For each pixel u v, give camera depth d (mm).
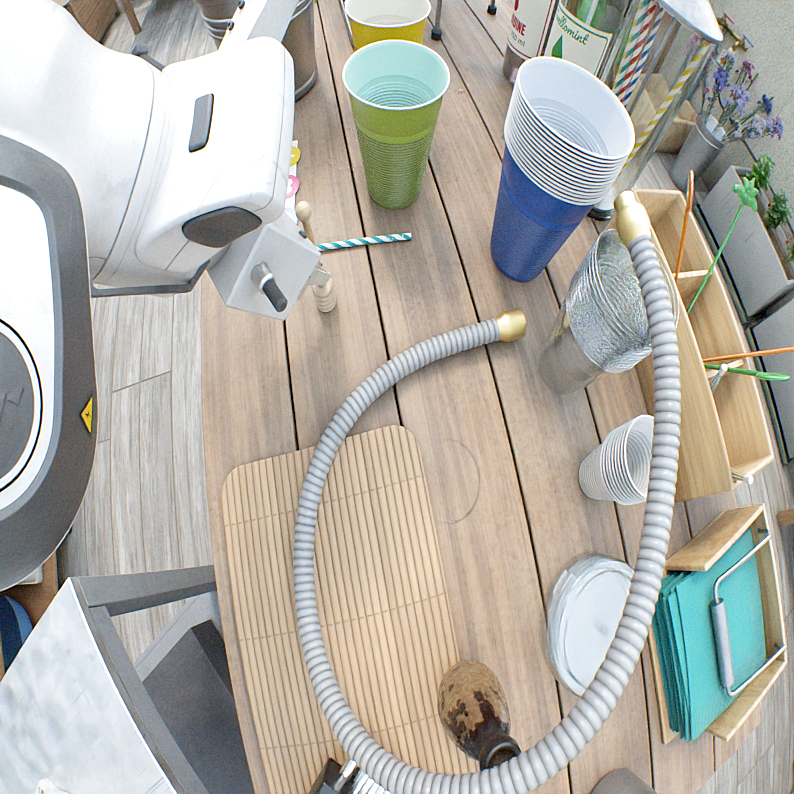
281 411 307
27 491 64
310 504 266
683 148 1247
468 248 349
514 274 329
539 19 330
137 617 911
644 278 173
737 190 196
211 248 139
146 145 104
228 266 179
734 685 188
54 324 70
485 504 285
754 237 1003
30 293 63
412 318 329
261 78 109
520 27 355
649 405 297
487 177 376
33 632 297
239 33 127
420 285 338
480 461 294
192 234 123
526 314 329
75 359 80
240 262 175
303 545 256
